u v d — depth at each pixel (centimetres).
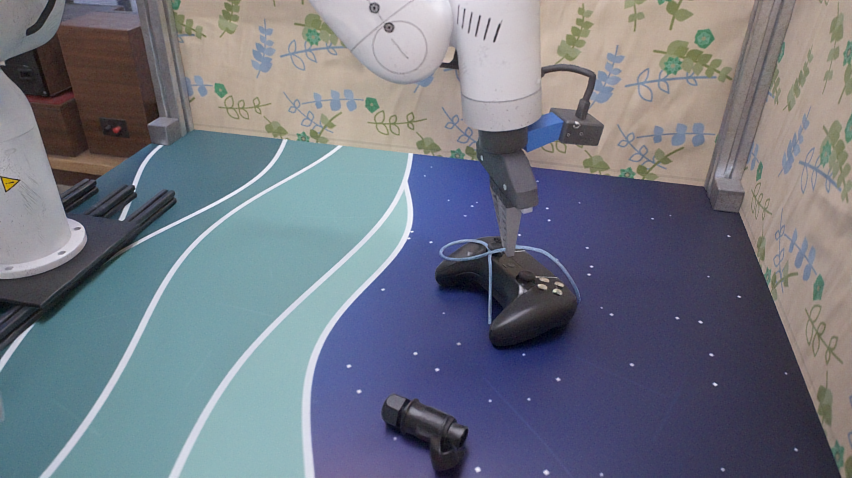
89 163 145.4
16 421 56.9
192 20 105.0
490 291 69.7
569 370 63.7
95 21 136.6
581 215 90.8
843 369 55.4
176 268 77.9
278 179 99.1
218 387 61.0
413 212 90.8
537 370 63.7
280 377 62.3
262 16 101.9
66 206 89.0
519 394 60.8
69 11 156.4
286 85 107.1
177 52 107.6
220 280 75.9
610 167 101.3
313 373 62.8
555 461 54.2
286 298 73.1
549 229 87.3
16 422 56.8
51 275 71.7
